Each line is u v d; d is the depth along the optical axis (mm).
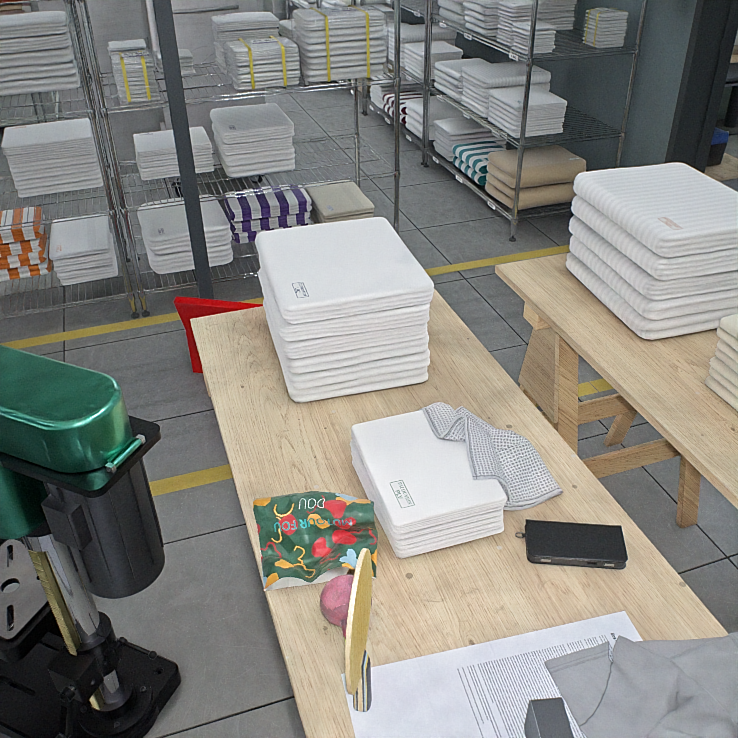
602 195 1725
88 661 1525
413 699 973
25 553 1686
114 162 2893
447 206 4251
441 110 4770
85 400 1124
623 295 1703
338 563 1122
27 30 2843
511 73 3934
